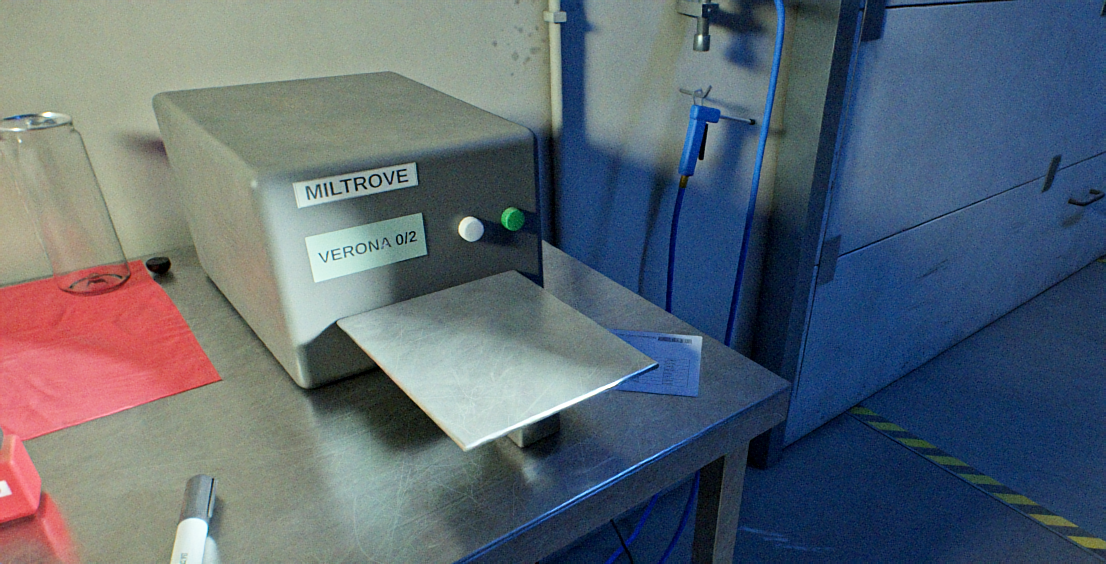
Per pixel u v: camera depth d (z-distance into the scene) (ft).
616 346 2.064
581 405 2.184
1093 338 8.990
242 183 1.854
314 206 1.928
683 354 2.459
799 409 6.618
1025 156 7.611
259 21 2.809
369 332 2.052
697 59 4.380
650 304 2.752
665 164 4.572
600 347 2.054
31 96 2.464
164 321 2.449
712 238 5.185
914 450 6.899
